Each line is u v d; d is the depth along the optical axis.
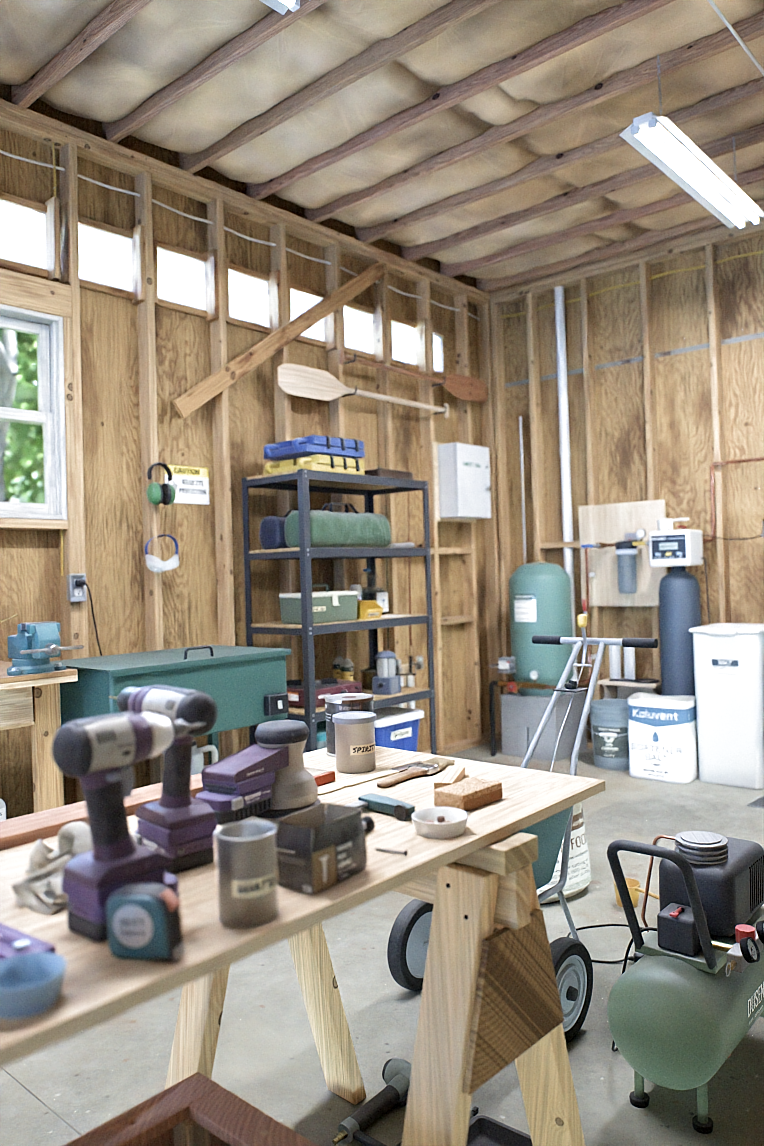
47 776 2.747
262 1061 1.985
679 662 4.636
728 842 1.977
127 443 3.732
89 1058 2.011
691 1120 1.714
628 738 4.746
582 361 5.438
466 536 5.587
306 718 3.817
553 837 2.166
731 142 3.828
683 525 5.014
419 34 2.967
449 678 5.475
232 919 0.927
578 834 2.935
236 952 0.882
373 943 2.617
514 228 4.730
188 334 3.995
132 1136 1.132
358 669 4.825
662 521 4.692
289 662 4.344
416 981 2.279
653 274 5.108
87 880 0.900
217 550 4.072
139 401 3.778
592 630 5.327
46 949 0.855
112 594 3.656
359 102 3.398
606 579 5.236
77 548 3.445
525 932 1.267
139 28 2.894
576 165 4.036
